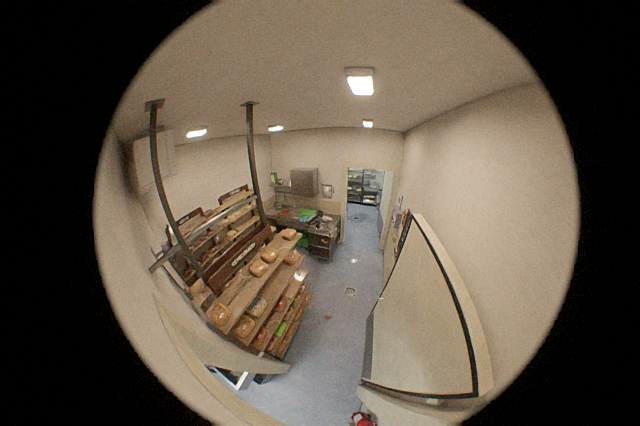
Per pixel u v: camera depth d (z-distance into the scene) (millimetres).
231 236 2122
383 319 1064
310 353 1323
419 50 180
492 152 302
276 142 2981
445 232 743
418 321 503
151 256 312
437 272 488
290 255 1425
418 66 277
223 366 260
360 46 236
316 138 2715
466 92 290
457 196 636
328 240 2951
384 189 3782
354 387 818
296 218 3117
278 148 3043
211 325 576
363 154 2622
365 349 1328
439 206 881
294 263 1383
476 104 310
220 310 513
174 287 455
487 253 326
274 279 1194
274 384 737
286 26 116
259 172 2933
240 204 884
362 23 120
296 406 464
